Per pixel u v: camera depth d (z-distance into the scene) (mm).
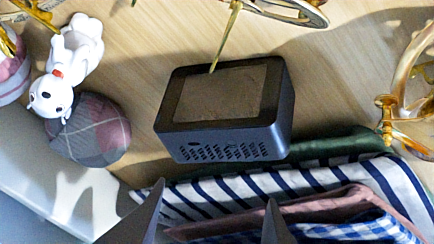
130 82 413
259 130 318
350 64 348
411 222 449
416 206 415
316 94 382
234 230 483
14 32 369
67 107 327
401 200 405
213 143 340
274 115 316
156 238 583
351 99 379
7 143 447
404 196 397
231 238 463
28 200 451
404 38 318
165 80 402
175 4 333
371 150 390
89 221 506
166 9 338
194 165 505
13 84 372
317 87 375
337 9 310
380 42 325
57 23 368
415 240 387
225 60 370
